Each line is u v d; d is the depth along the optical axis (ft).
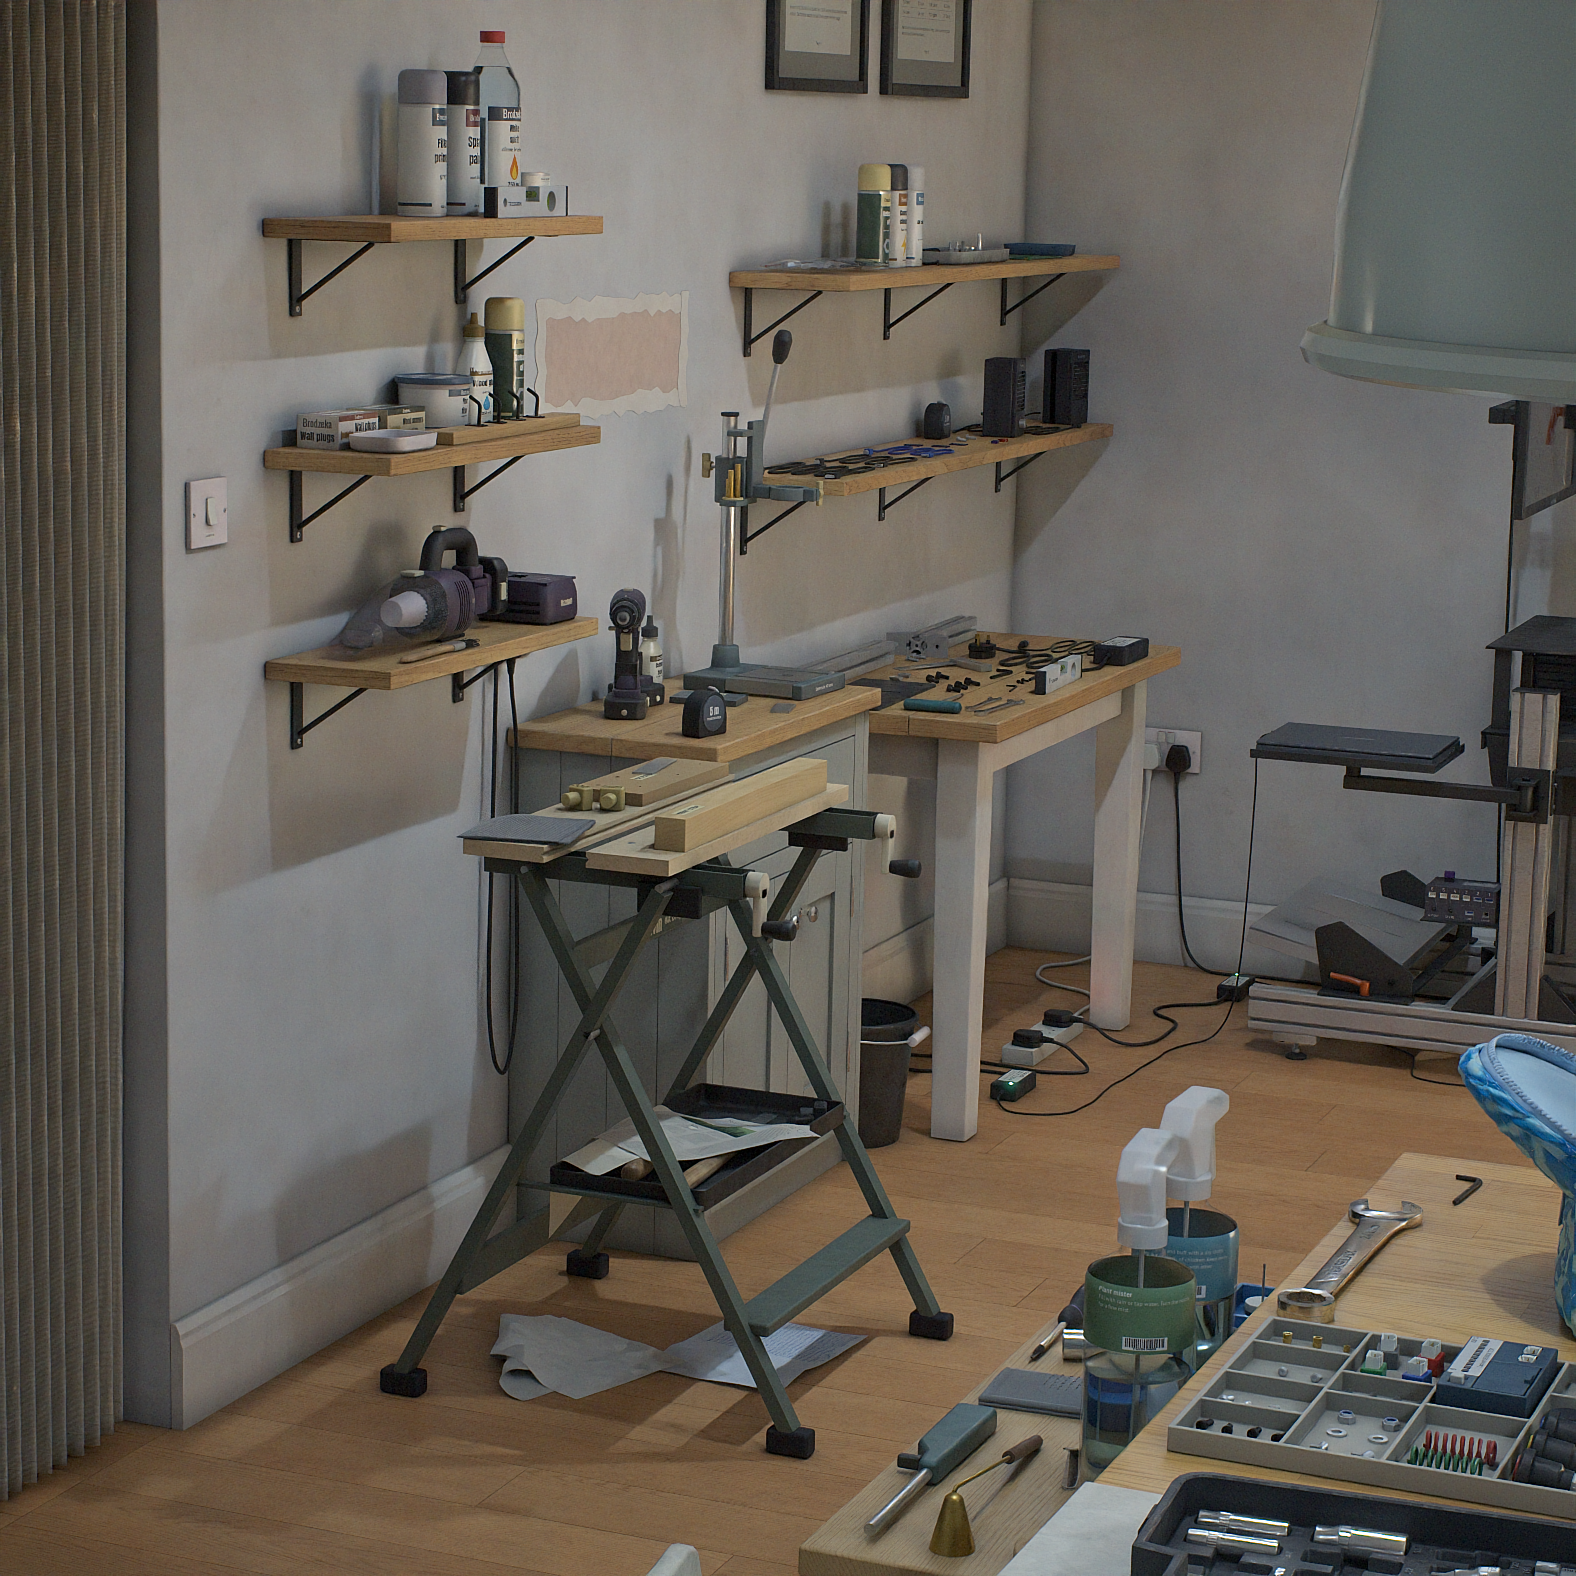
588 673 18.629
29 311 13.928
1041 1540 6.640
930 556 23.138
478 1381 16.161
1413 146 1.580
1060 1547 6.610
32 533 14.081
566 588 17.011
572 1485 14.953
